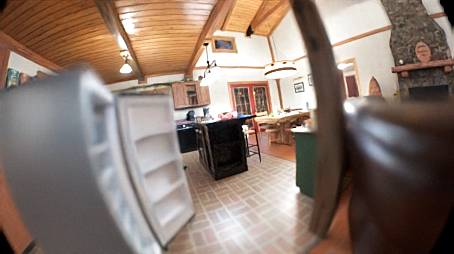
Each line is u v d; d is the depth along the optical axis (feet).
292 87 17.948
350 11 7.601
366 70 8.312
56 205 0.662
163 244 2.656
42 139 0.672
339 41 10.093
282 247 2.429
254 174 7.102
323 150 2.420
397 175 0.505
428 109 0.279
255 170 7.575
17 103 0.433
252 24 16.525
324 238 2.199
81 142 0.956
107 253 0.882
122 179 2.365
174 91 13.943
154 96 3.378
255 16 15.490
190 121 13.835
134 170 2.551
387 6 3.613
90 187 0.960
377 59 6.952
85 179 0.941
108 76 10.769
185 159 11.499
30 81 0.544
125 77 12.560
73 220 0.753
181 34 7.752
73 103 0.911
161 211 3.036
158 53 9.627
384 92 7.030
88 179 0.960
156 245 2.484
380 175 0.775
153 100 3.346
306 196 4.228
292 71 10.684
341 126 2.026
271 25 17.754
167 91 14.614
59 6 1.843
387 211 0.630
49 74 0.707
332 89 2.073
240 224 3.657
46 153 0.692
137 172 2.619
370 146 0.998
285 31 16.460
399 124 0.551
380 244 0.678
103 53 6.818
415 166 0.346
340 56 10.550
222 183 6.663
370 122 0.997
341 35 9.634
